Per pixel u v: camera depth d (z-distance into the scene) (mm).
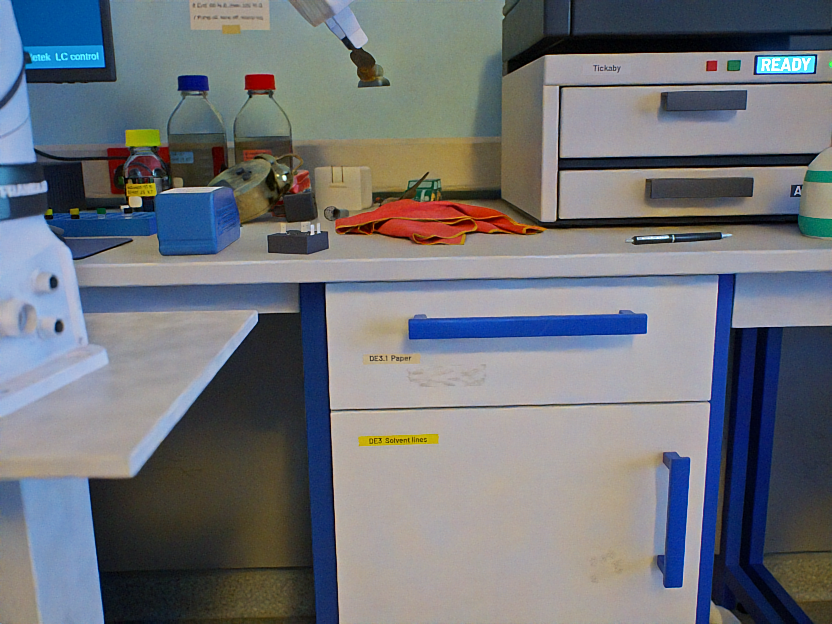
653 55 998
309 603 1760
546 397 910
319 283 912
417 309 885
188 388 506
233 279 845
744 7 991
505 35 1325
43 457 400
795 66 1003
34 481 547
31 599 548
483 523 943
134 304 912
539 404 913
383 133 1547
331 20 973
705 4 989
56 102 1521
